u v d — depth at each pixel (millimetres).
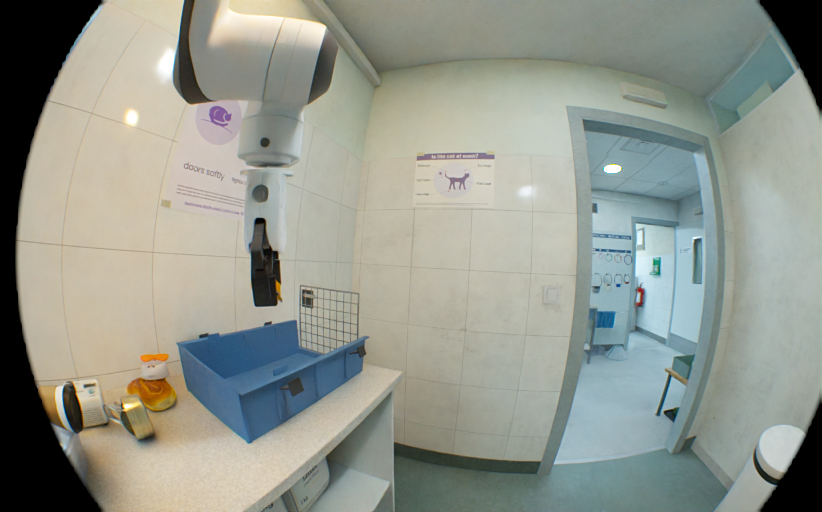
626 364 2565
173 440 207
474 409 1193
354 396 587
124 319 281
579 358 1067
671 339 2795
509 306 1181
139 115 258
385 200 1371
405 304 1315
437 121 1317
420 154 1331
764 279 497
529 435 1105
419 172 1328
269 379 377
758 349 457
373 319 1358
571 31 870
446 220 1279
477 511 821
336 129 1140
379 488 717
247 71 145
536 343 1137
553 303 1119
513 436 1127
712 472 397
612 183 2969
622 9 575
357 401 564
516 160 1200
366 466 794
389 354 1326
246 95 171
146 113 278
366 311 1371
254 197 248
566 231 1125
